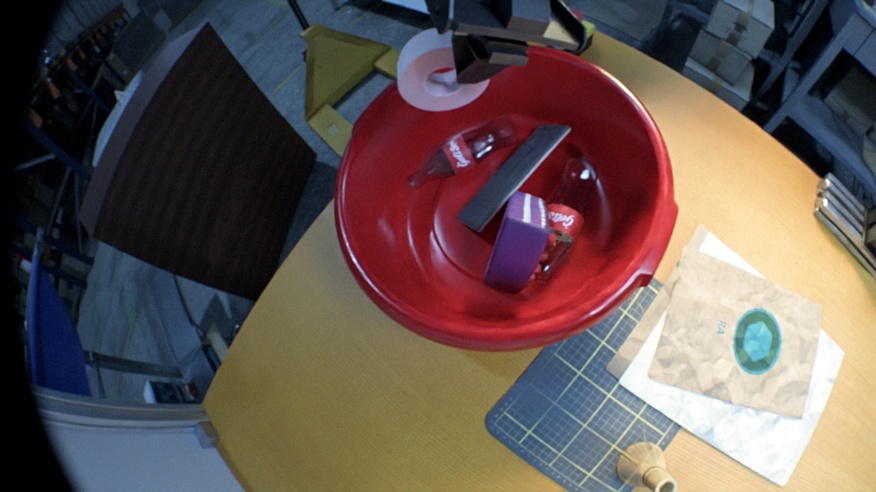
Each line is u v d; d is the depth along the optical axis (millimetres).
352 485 327
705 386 380
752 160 513
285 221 1270
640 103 370
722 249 450
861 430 329
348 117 1589
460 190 478
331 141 1444
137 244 474
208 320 1165
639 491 336
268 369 377
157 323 1111
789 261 447
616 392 385
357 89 1666
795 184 499
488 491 338
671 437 360
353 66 1557
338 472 332
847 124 1172
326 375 383
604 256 436
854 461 308
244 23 2224
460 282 433
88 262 1094
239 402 350
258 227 1091
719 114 547
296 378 377
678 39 1851
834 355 385
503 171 465
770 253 452
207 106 693
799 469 323
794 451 335
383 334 408
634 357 399
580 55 589
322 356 392
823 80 1101
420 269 433
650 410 375
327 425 357
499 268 366
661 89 562
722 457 347
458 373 394
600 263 433
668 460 351
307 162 1366
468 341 277
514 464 353
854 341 393
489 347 279
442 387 387
